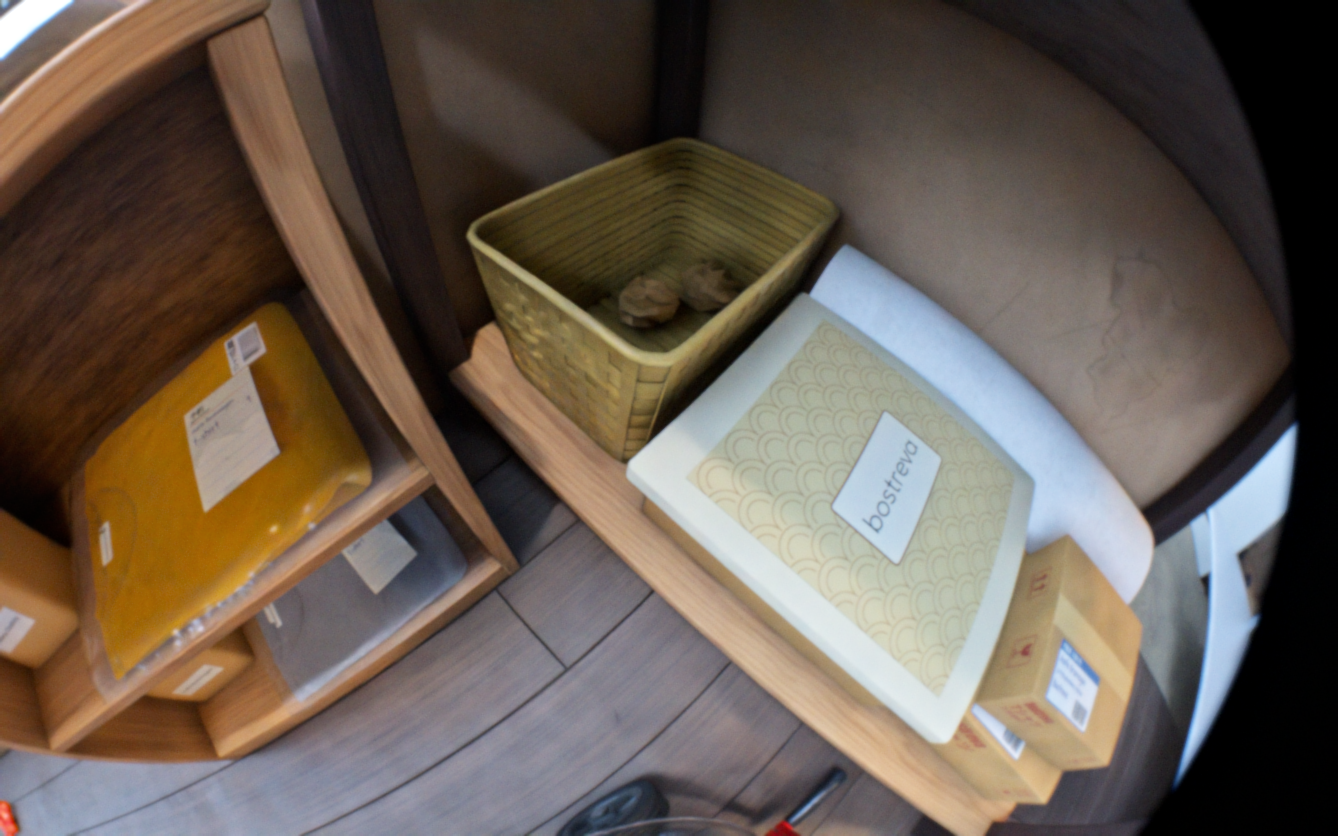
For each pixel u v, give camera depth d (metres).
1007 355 0.349
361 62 0.239
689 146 0.508
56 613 0.135
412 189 0.345
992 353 0.296
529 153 0.476
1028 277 0.283
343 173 0.342
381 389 0.181
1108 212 0.150
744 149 0.531
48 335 0.182
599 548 0.522
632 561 0.381
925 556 0.220
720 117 0.525
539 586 0.496
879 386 0.314
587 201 0.464
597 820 0.267
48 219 0.145
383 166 0.311
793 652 0.308
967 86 0.233
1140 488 0.171
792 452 0.285
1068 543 0.165
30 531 0.145
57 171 0.133
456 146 0.406
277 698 0.348
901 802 0.235
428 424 0.219
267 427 0.242
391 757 0.356
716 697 0.392
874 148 0.378
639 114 0.549
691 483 0.278
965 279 0.364
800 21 0.338
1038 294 0.279
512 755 0.365
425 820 0.304
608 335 0.285
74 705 0.110
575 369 0.372
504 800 0.327
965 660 0.164
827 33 0.324
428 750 0.366
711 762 0.341
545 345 0.392
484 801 0.326
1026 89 0.173
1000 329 0.346
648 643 0.443
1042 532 0.228
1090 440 0.254
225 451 0.231
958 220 0.335
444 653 0.444
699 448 0.293
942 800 0.156
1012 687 0.134
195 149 0.221
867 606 0.209
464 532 0.488
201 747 0.265
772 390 0.319
